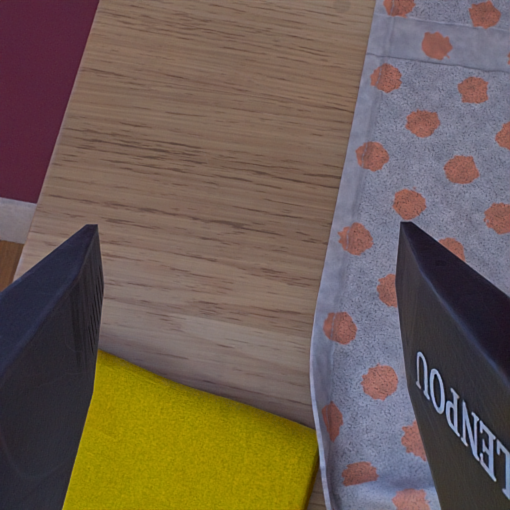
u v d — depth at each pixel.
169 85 0.514
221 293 0.469
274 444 0.416
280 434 0.419
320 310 0.456
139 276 0.476
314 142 0.495
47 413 0.103
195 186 0.491
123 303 0.471
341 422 0.438
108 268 0.479
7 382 0.090
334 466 0.432
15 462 0.094
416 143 0.487
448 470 0.106
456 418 0.101
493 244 0.464
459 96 0.495
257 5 0.527
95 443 0.435
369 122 0.494
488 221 0.469
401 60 0.505
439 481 0.110
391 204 0.476
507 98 0.492
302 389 0.449
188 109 0.508
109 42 0.527
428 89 0.498
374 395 0.443
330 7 0.523
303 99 0.504
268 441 0.417
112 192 0.494
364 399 0.443
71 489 0.432
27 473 0.098
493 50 0.503
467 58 0.503
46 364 0.101
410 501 0.407
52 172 0.501
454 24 0.511
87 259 0.116
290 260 0.472
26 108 0.893
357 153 0.488
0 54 0.797
